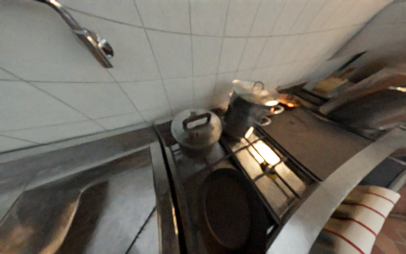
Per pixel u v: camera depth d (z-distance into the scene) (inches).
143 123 20.56
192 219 15.81
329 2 23.62
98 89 14.48
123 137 19.38
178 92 20.15
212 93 25.07
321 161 23.72
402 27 35.33
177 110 23.62
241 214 15.68
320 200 19.68
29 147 16.98
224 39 17.19
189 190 17.94
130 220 18.70
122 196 20.46
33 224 16.03
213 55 18.13
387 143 31.20
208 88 23.21
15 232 15.05
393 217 45.93
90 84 13.86
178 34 13.93
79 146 17.13
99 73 13.43
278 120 31.48
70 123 16.32
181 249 14.26
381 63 50.85
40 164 17.04
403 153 38.38
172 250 13.20
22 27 10.52
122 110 17.75
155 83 16.86
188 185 18.39
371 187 24.24
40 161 16.69
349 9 28.31
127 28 11.90
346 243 17.56
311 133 29.25
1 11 10.03
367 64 52.63
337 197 20.53
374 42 37.69
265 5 17.16
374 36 37.56
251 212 15.96
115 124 19.13
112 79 14.25
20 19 10.31
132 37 12.41
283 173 22.13
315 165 22.86
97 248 17.24
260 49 22.50
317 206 19.02
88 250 17.19
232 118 21.02
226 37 17.16
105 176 21.03
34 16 10.33
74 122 16.42
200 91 22.71
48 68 12.14
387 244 46.74
